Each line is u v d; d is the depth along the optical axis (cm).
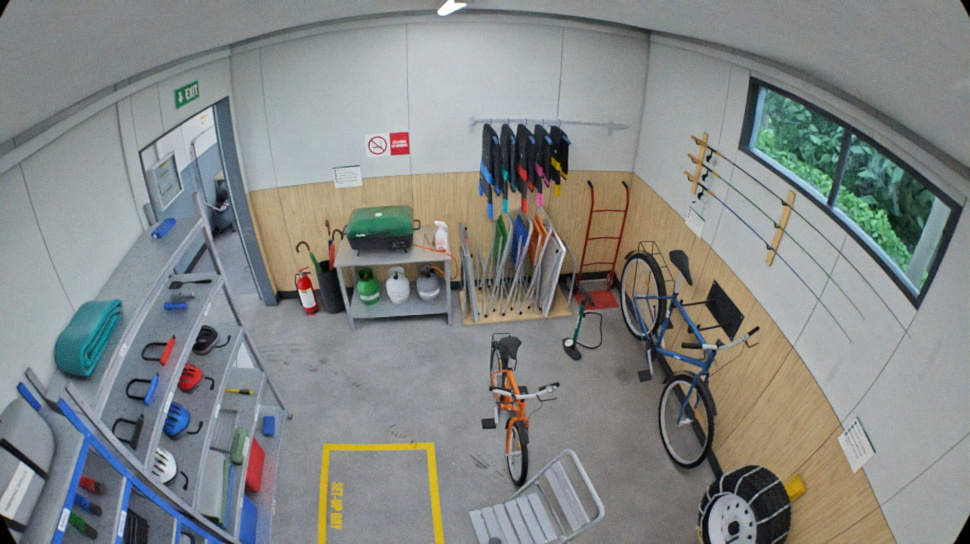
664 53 260.5
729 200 218.3
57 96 36.5
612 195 360.9
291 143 289.6
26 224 54.1
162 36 50.7
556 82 293.6
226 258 432.4
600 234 384.6
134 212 141.1
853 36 22.2
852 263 118.3
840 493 97.6
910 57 13.9
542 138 276.7
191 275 180.6
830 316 130.7
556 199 356.1
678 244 285.5
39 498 27.8
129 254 133.5
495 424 253.5
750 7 40.5
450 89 287.3
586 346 334.7
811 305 149.4
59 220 76.6
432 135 307.2
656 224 317.2
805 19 29.4
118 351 86.9
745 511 131.4
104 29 20.1
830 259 134.5
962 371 41.5
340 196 324.7
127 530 62.9
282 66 250.7
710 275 245.9
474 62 276.9
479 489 227.9
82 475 57.5
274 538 176.8
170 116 166.9
